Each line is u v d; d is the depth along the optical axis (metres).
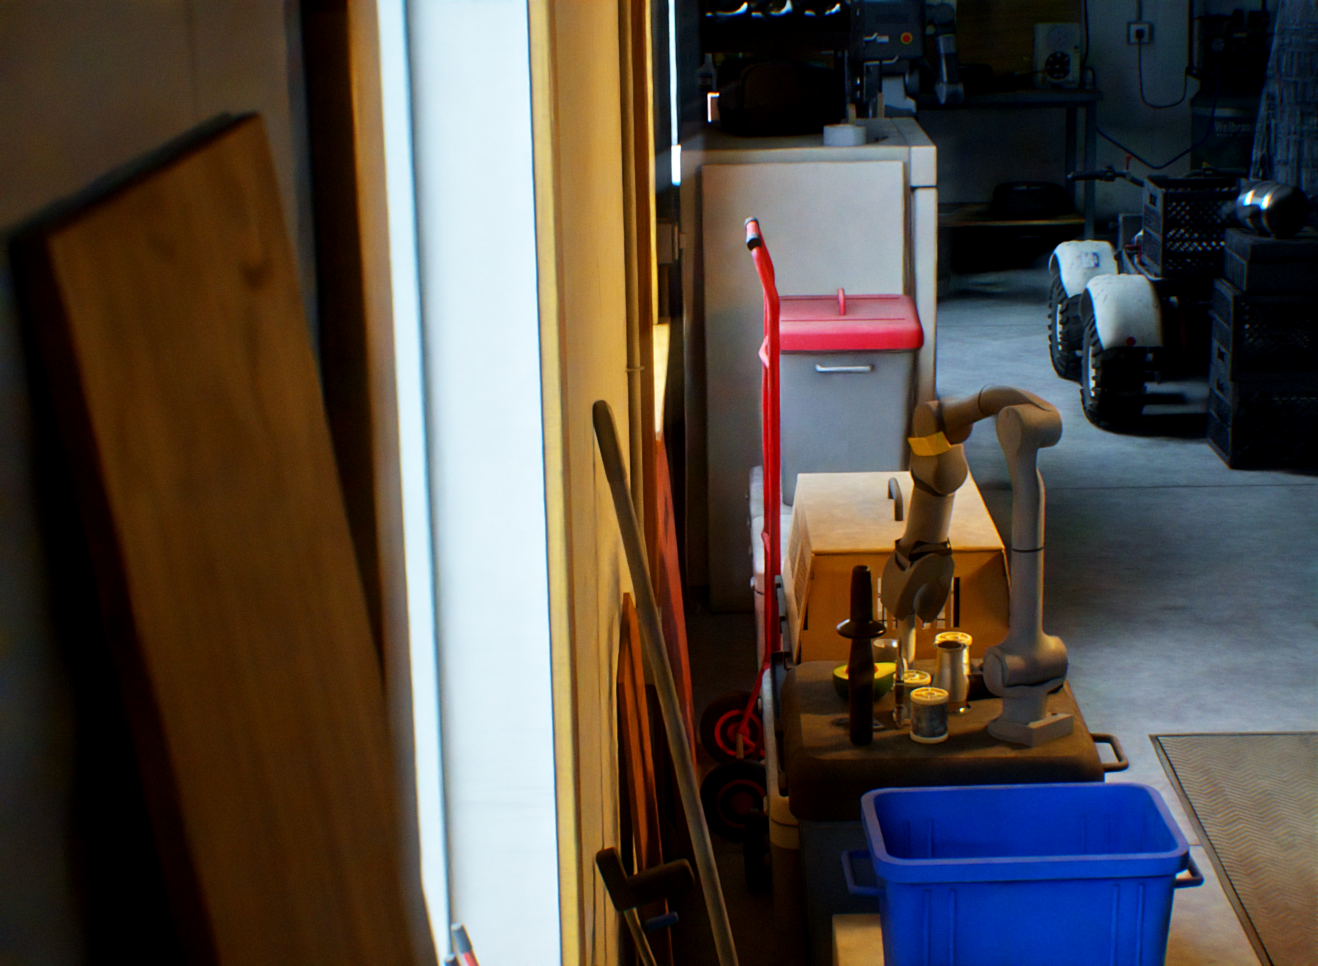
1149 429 8.351
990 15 11.631
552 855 2.195
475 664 2.150
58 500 0.558
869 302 5.943
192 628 0.586
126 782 0.617
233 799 0.599
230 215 0.700
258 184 0.746
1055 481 7.696
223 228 0.689
